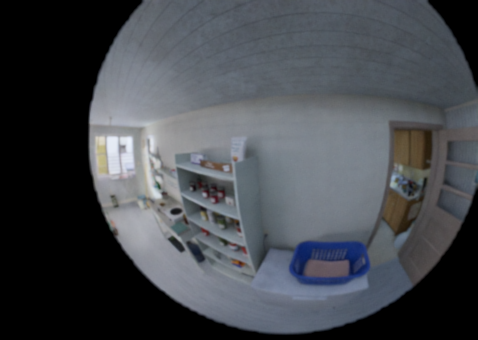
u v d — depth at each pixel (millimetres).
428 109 648
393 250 834
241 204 720
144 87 398
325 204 890
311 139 934
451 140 379
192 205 972
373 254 992
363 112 845
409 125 724
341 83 705
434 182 608
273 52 436
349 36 297
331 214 875
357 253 563
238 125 1072
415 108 705
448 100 341
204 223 844
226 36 303
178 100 822
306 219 923
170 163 1368
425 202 672
